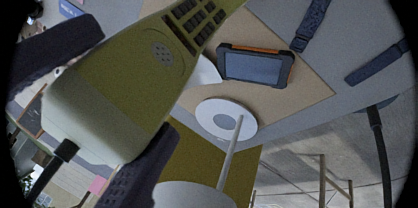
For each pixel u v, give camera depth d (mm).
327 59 307
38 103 2695
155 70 90
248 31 322
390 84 290
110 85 70
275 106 436
